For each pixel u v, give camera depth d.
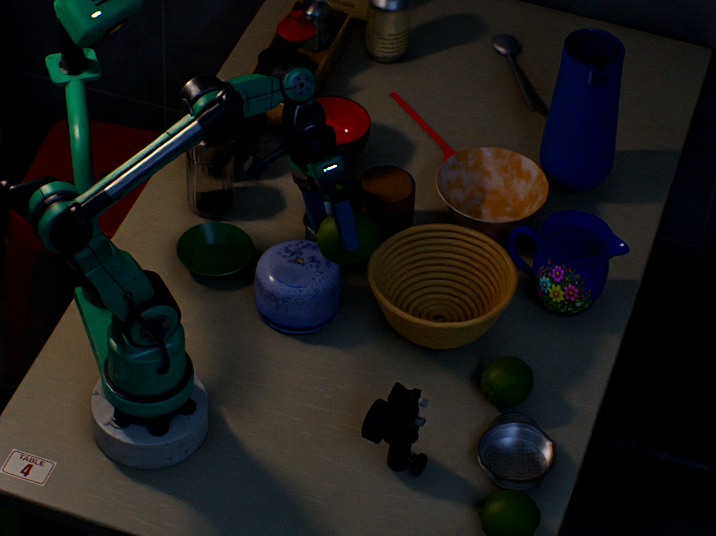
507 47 2.850
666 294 2.902
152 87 3.359
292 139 2.032
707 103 2.982
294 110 2.012
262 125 2.604
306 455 2.265
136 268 2.075
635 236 2.577
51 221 1.948
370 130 2.711
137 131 3.131
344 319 2.433
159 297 2.110
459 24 2.908
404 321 2.323
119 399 2.182
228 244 2.514
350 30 2.838
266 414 2.309
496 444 2.288
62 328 2.395
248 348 2.387
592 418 2.331
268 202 2.588
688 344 2.826
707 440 2.691
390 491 2.231
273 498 2.214
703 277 2.938
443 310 2.442
